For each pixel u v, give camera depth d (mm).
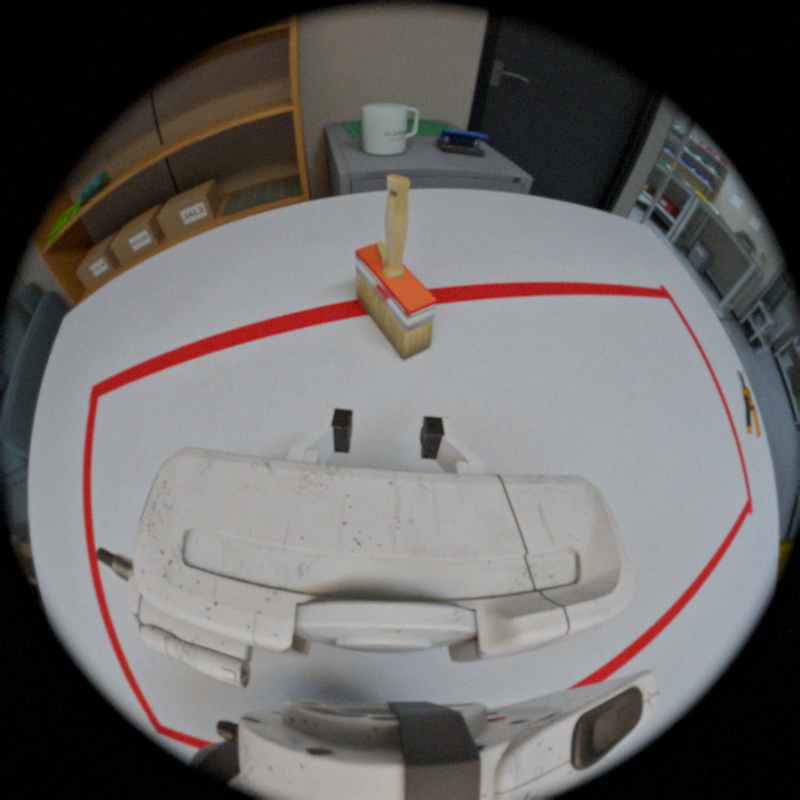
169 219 632
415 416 291
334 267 364
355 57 438
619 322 371
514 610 72
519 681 191
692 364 364
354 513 101
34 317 477
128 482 237
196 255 378
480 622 74
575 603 70
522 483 120
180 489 93
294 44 227
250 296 340
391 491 110
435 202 450
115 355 298
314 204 433
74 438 243
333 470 115
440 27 311
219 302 336
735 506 261
